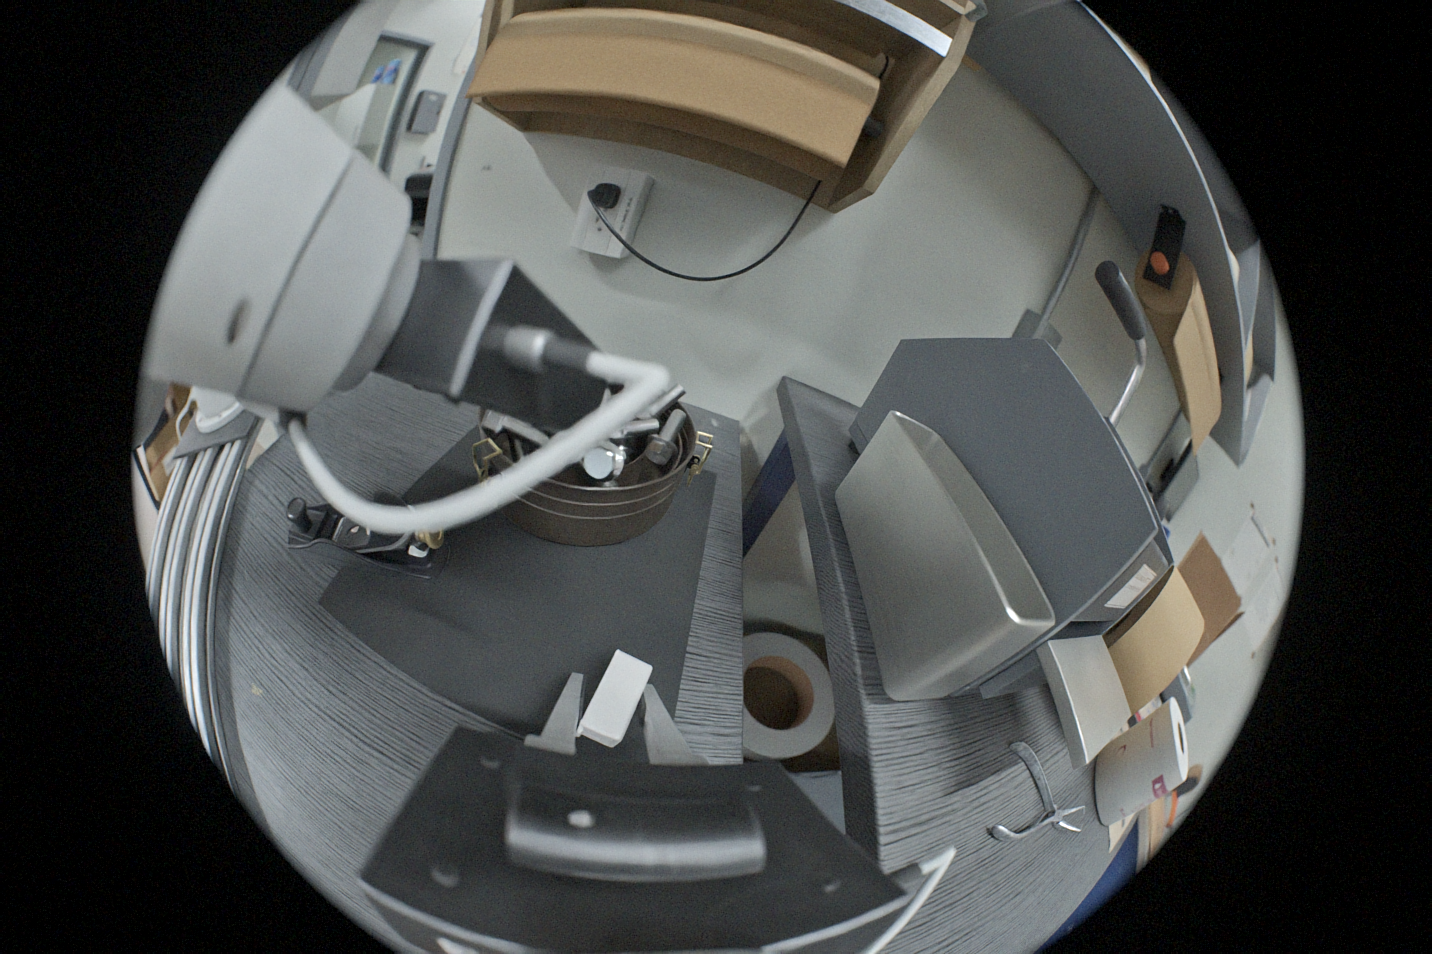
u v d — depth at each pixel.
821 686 0.792
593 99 0.217
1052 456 0.149
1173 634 0.088
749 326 0.501
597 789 0.077
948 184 0.339
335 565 0.168
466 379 0.071
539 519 0.264
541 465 0.069
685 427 0.380
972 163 0.308
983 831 0.090
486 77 0.154
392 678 0.142
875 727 0.150
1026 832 0.075
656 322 0.501
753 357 0.529
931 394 0.280
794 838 0.064
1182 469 0.451
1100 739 0.068
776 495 0.577
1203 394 0.187
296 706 0.073
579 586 0.263
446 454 0.303
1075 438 0.134
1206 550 0.206
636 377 0.081
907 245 0.408
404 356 0.070
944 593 0.146
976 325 0.463
